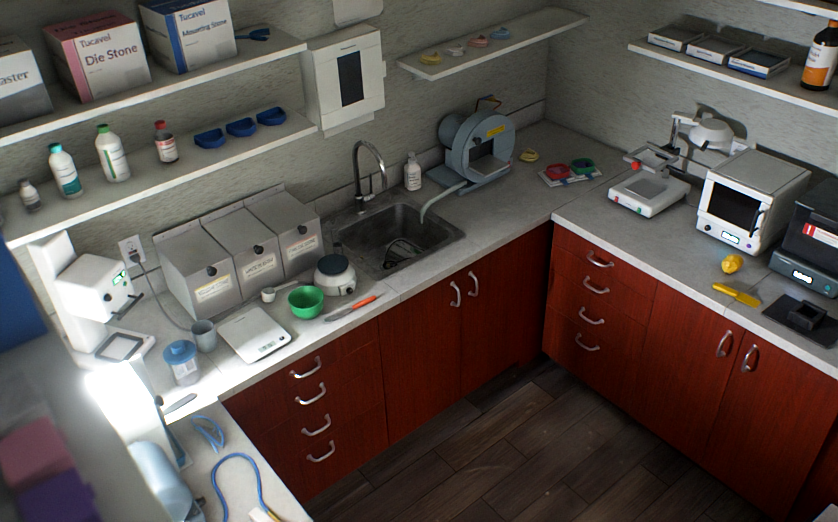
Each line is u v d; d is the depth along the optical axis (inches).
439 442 121.87
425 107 118.22
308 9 96.05
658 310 104.56
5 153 80.30
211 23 80.06
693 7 105.25
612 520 108.84
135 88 77.65
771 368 92.82
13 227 76.94
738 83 94.03
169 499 65.01
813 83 89.44
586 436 121.49
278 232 97.75
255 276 98.21
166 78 79.46
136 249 96.16
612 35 118.63
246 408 90.97
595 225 109.52
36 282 89.64
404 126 117.21
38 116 72.89
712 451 107.72
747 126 106.23
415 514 111.16
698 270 99.85
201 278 92.60
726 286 96.09
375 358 103.26
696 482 113.44
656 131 119.56
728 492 111.76
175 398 85.26
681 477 114.29
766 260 100.94
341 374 100.00
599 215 111.60
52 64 79.10
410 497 113.60
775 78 93.42
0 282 44.75
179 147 89.78
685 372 105.39
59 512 35.04
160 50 80.55
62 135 83.33
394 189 120.08
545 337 129.71
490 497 112.95
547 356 136.79
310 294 96.93
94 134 85.64
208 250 95.15
